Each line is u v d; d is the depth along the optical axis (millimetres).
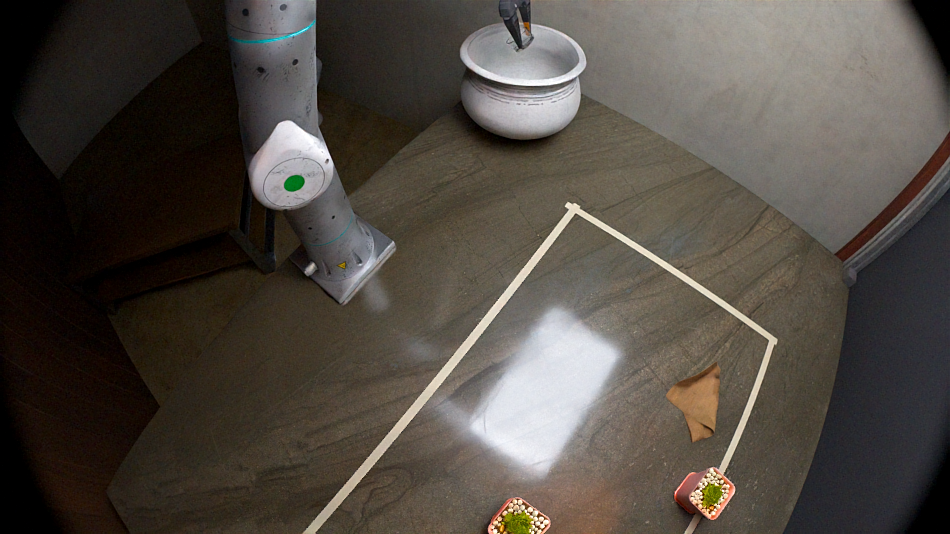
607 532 615
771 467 652
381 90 2163
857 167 888
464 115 1098
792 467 646
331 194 656
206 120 2401
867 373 611
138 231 1418
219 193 1511
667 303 837
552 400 739
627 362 775
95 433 806
